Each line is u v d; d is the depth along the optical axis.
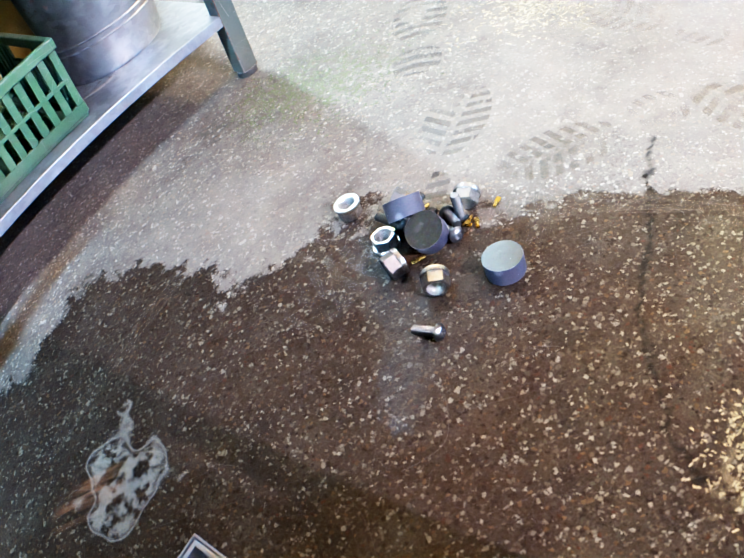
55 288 0.958
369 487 0.781
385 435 0.812
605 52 1.149
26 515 0.767
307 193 1.012
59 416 0.839
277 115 1.118
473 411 0.824
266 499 0.776
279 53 1.222
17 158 0.901
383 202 0.992
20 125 0.842
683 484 0.777
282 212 0.996
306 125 1.096
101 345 0.894
